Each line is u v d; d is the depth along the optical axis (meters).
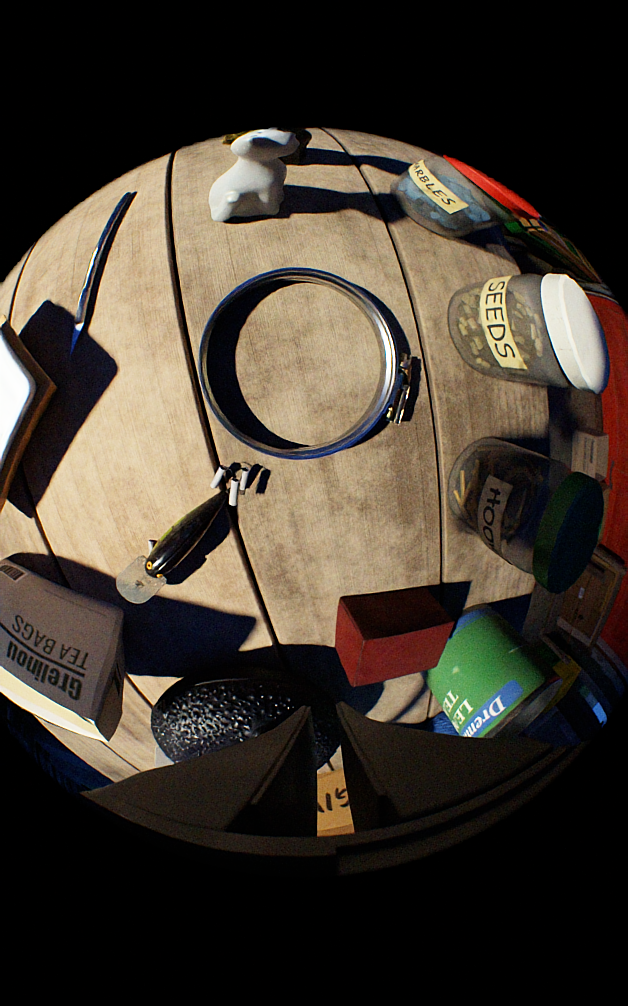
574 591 1.572
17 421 0.114
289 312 0.174
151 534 0.200
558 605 1.695
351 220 0.155
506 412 0.226
